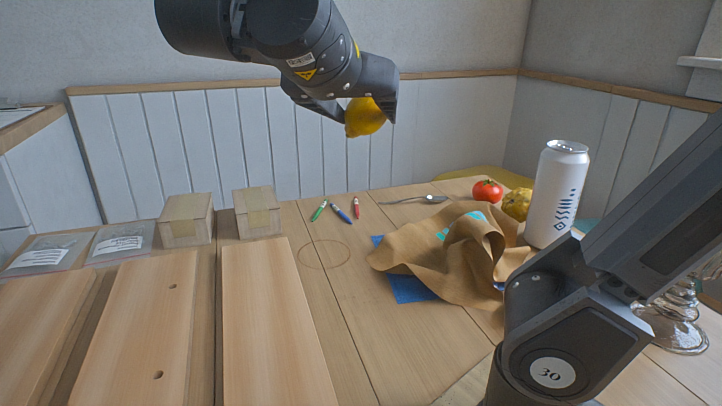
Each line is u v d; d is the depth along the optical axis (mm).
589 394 245
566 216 578
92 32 1065
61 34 1046
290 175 1390
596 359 231
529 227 615
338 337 448
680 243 207
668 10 1002
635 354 224
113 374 382
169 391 365
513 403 285
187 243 617
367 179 1496
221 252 607
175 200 661
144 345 415
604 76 1196
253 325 443
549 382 249
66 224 1020
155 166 1238
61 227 991
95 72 1104
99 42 1079
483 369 397
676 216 203
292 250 613
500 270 518
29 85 1069
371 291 523
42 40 1038
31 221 859
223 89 1204
